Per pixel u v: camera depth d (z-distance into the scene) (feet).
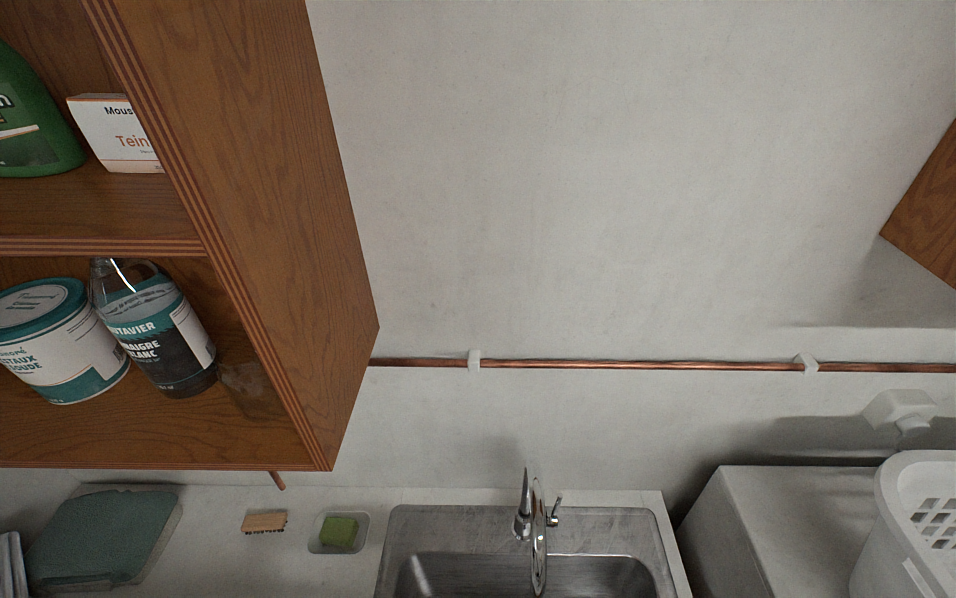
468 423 2.717
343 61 1.415
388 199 1.731
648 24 1.341
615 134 1.558
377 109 1.510
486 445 2.877
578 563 2.955
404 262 1.928
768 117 1.515
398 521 3.035
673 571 2.804
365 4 1.315
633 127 1.542
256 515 2.982
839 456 2.924
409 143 1.586
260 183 1.070
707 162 1.621
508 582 3.160
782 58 1.398
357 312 1.823
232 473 3.147
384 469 3.090
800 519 2.412
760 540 2.322
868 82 1.441
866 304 2.060
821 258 1.894
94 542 2.639
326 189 1.481
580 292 2.029
